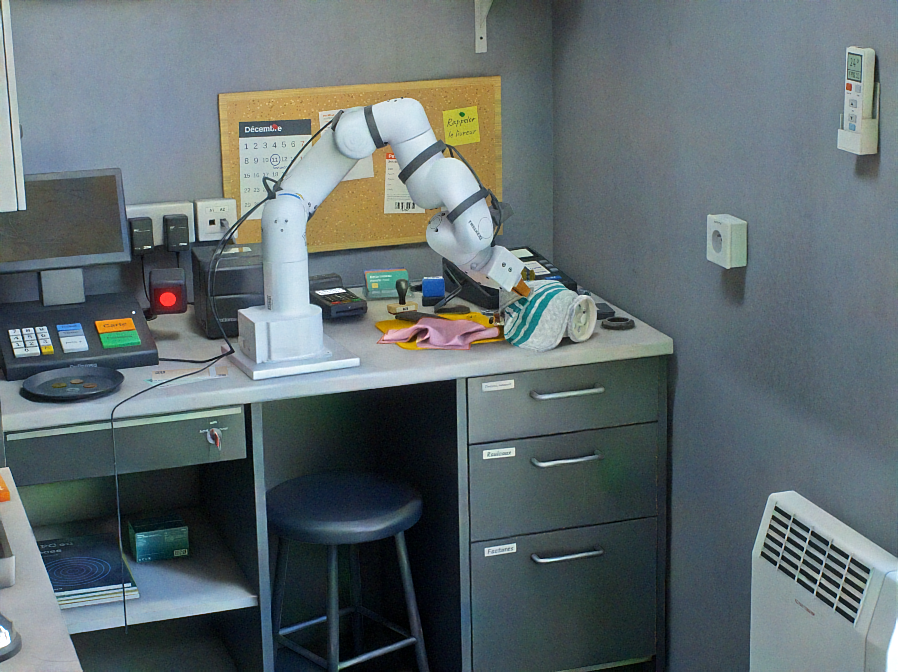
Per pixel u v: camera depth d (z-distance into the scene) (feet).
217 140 12.603
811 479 10.296
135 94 12.355
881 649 9.160
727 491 11.293
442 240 11.030
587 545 11.871
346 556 13.283
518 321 11.630
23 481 10.560
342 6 12.659
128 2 12.200
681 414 11.798
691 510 11.804
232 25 12.451
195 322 12.253
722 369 11.188
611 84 12.300
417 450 12.238
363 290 12.992
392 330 11.845
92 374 11.060
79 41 12.159
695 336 11.491
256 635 11.467
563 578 11.872
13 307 11.721
